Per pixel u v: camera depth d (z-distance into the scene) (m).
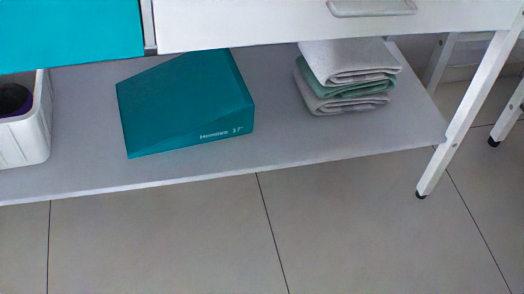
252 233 1.201
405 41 1.480
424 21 0.761
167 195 1.260
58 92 1.137
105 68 1.209
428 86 1.445
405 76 1.276
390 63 1.083
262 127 1.106
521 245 1.218
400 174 1.367
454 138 1.100
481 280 1.140
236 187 1.295
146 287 1.076
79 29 0.619
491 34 1.362
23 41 0.608
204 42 0.692
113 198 1.238
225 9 0.656
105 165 0.996
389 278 1.136
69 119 1.078
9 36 0.595
